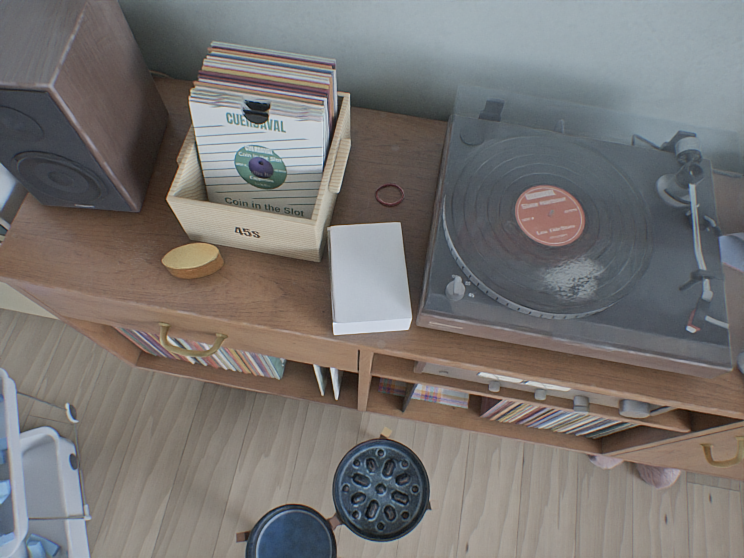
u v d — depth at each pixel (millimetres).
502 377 853
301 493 1339
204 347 1119
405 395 1236
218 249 811
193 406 1419
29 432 1279
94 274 787
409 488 1145
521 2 740
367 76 923
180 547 1280
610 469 1385
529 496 1352
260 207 817
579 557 1297
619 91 849
